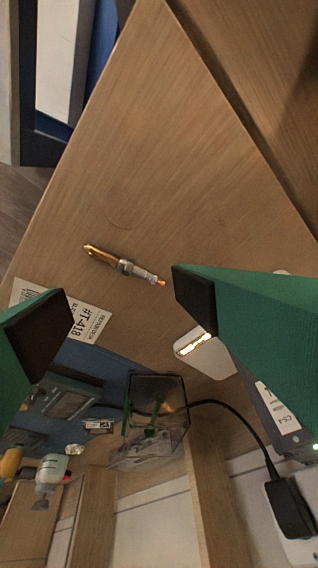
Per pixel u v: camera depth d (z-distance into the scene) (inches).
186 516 13.69
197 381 11.56
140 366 10.24
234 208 5.86
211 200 5.68
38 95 16.30
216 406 13.72
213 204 5.75
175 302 7.86
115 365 10.03
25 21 6.44
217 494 11.06
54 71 15.58
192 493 10.48
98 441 16.00
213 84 4.28
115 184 5.27
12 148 7.50
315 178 6.93
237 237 6.41
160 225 6.01
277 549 9.73
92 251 5.92
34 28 6.91
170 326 8.66
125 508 17.96
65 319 2.39
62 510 26.00
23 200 31.55
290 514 8.25
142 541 15.13
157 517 15.23
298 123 5.99
